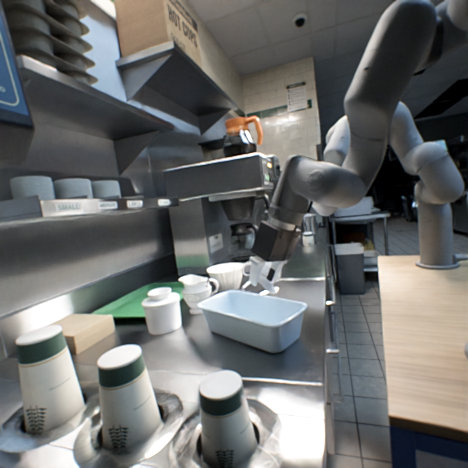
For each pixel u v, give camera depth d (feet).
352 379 5.979
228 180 3.957
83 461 1.210
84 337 2.293
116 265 3.752
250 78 10.675
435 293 2.392
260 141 3.964
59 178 2.942
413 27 1.301
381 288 2.665
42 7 2.156
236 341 2.117
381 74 1.382
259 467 1.083
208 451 1.151
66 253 3.058
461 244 16.938
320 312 2.455
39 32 2.083
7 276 2.487
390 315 2.084
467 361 1.460
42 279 2.783
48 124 2.959
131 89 4.155
